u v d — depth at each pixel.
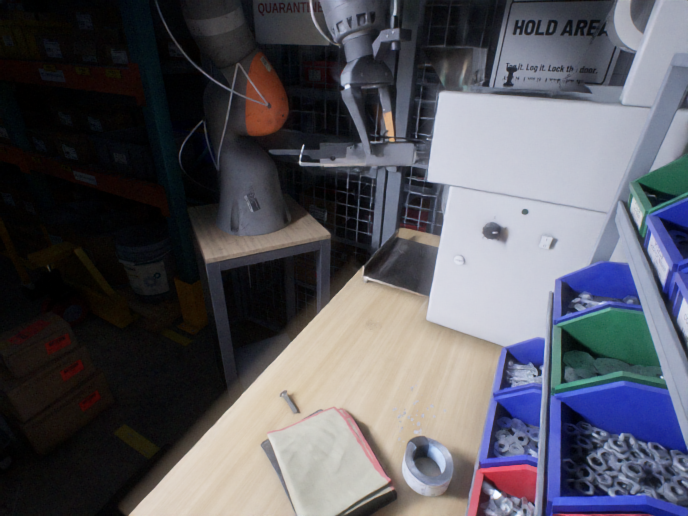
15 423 1.305
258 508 0.446
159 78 1.484
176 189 1.691
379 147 0.641
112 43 1.600
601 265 0.482
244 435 0.529
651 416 0.303
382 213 1.357
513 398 0.498
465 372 0.644
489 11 1.700
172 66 1.718
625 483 0.282
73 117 2.163
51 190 2.603
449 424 0.553
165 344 1.929
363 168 1.310
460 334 0.729
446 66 0.650
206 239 1.078
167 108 1.548
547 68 0.957
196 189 3.227
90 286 2.003
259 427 0.541
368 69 0.610
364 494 0.434
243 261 1.038
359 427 0.545
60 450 1.418
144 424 1.523
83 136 2.068
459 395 0.600
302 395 0.592
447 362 0.663
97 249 2.014
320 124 2.284
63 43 1.642
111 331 2.005
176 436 1.480
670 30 0.412
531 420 0.500
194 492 0.460
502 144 0.541
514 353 0.599
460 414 0.569
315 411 0.562
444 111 0.560
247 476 0.479
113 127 2.073
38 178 2.303
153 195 1.744
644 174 0.433
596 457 0.300
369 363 0.656
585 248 0.546
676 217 0.332
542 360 0.580
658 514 0.222
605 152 0.486
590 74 0.921
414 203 2.108
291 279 1.588
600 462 0.298
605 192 0.505
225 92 0.951
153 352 1.878
